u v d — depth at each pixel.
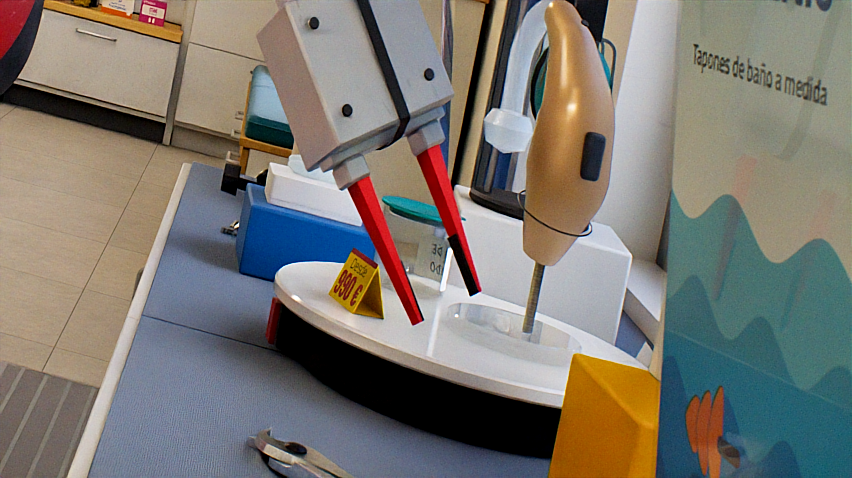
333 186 1.758
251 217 1.715
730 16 0.867
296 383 1.370
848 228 0.745
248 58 7.215
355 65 1.011
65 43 7.214
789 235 0.798
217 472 1.110
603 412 1.096
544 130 1.370
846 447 0.742
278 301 1.450
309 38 1.006
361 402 1.364
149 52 7.198
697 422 0.892
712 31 0.887
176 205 2.025
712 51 0.886
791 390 0.792
